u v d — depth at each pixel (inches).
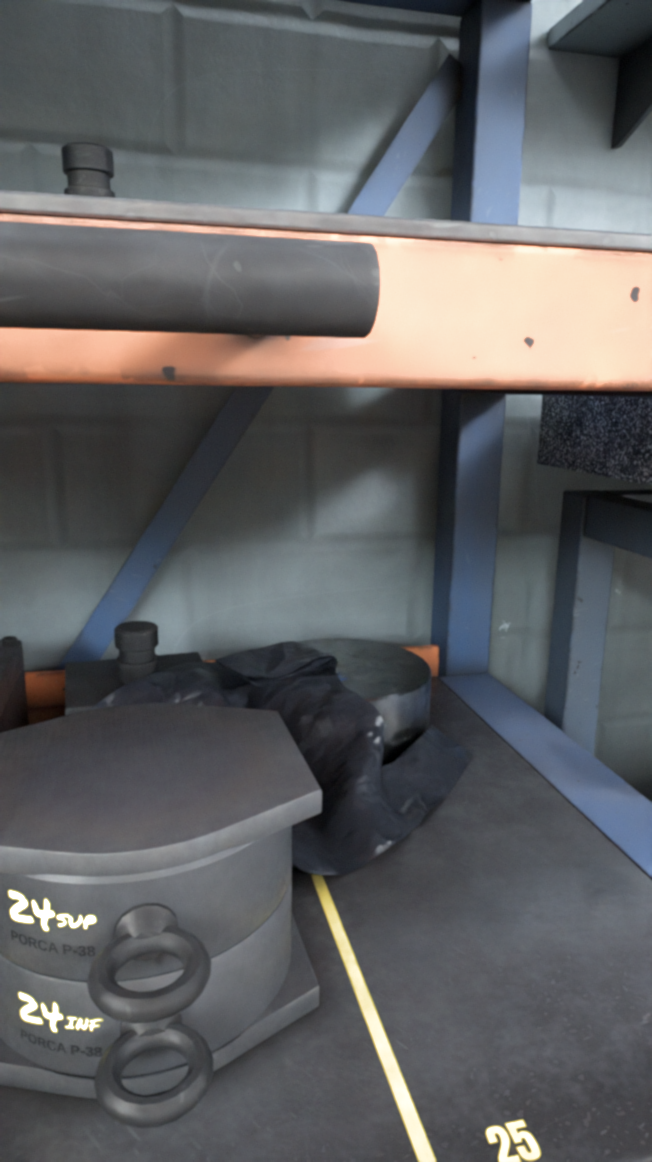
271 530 38.99
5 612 36.88
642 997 18.47
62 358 8.86
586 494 37.00
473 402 36.51
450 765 29.08
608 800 27.74
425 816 26.17
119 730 19.38
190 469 35.94
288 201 35.52
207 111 33.88
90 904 14.53
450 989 18.63
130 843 14.61
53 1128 15.02
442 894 22.14
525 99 33.81
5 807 15.79
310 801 16.56
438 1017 17.80
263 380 9.47
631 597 44.96
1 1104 15.50
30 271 6.44
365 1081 16.13
